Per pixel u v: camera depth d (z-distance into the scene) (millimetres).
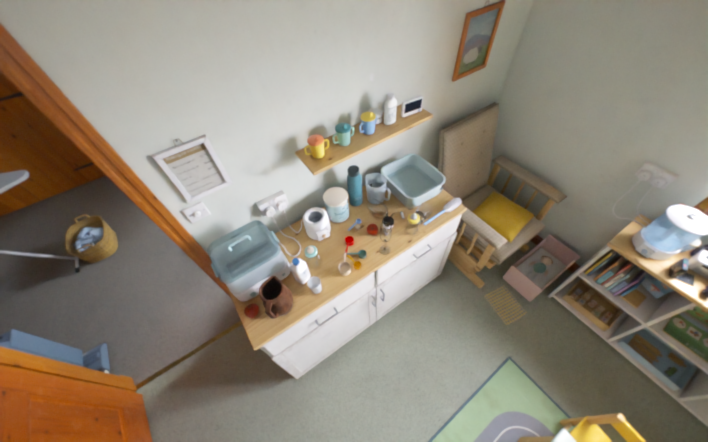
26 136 2702
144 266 2530
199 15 843
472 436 1690
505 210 2036
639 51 1391
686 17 1224
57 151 2904
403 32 1284
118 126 903
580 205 1995
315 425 1764
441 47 1473
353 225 1608
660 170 1515
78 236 2497
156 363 2031
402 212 1644
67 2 688
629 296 1743
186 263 2527
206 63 930
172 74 897
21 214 2997
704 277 1436
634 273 1701
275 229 1636
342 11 1072
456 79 1677
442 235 1711
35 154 2822
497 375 1876
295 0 961
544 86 1820
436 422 1743
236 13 891
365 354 1998
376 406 1809
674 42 1285
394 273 1654
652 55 1361
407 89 1525
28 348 1579
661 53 1334
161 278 2448
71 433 1320
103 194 3119
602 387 1810
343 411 1801
